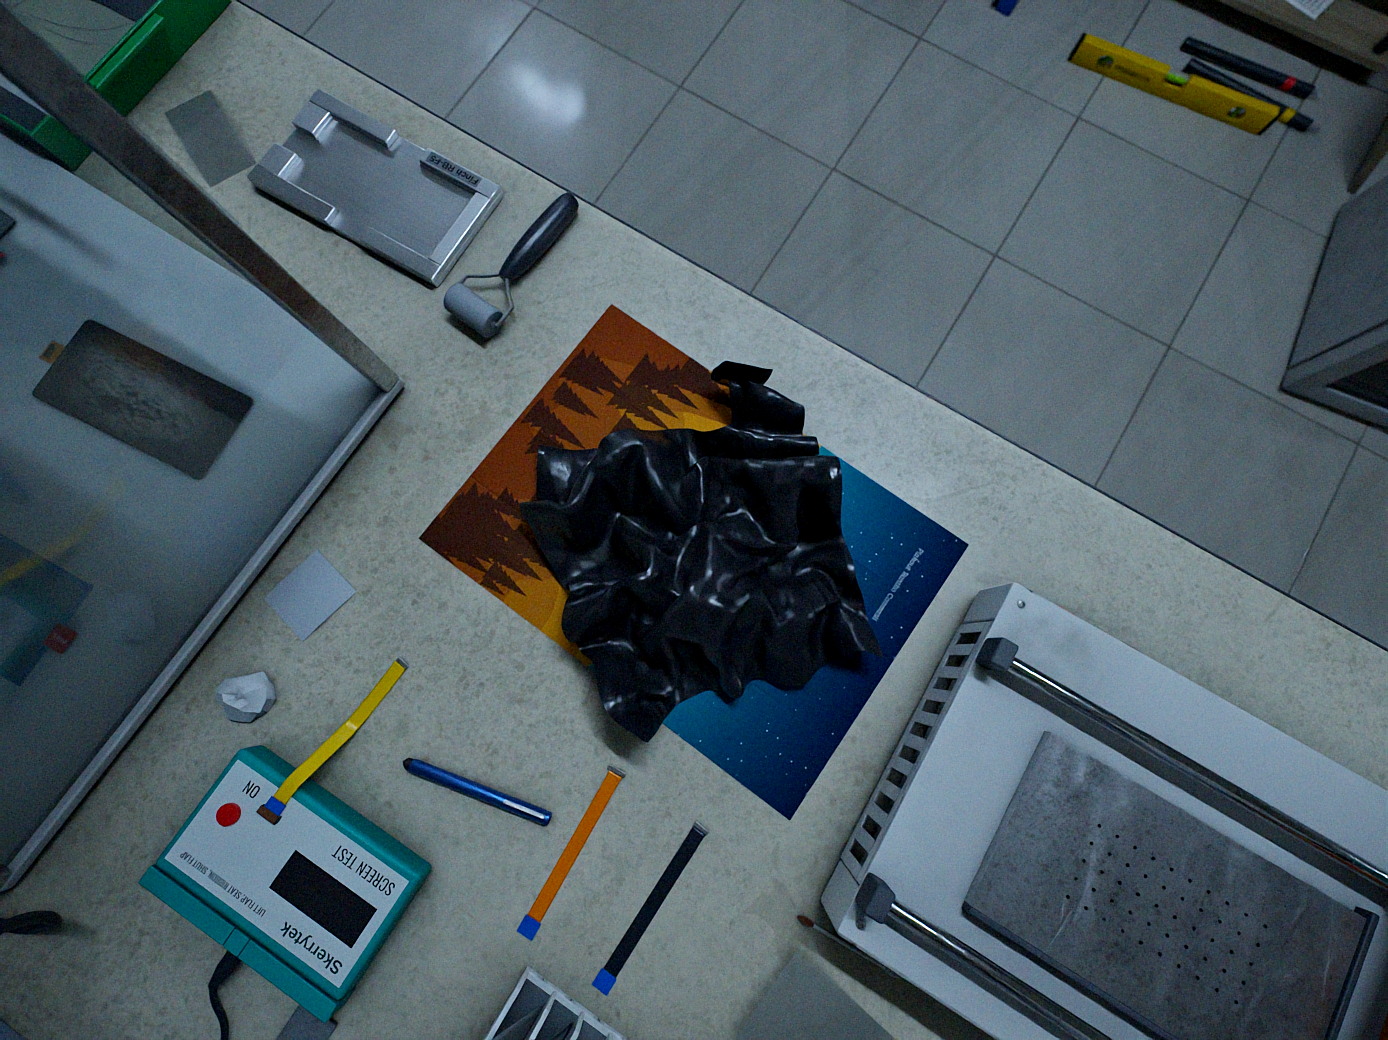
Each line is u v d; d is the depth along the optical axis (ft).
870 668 1.520
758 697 1.507
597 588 1.450
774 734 1.491
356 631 1.539
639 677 1.433
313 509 1.597
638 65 4.891
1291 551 4.164
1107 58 4.771
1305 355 4.251
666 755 1.483
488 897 1.426
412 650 1.530
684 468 1.574
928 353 4.436
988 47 4.916
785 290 4.528
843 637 1.449
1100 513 1.594
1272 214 4.635
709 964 1.400
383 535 1.584
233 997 1.390
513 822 1.456
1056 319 4.482
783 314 1.701
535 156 4.739
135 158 0.876
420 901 1.425
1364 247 4.186
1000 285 4.533
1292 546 4.171
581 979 1.395
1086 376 4.400
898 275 4.551
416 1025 1.379
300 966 1.324
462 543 1.579
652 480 1.470
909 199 4.666
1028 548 1.577
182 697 1.510
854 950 1.396
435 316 1.698
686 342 1.684
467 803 1.464
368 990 1.392
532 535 1.582
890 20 4.965
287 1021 1.381
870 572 1.564
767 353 1.678
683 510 1.517
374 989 1.392
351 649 1.531
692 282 1.717
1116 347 4.441
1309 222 4.621
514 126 4.787
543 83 4.859
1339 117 4.787
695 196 4.673
